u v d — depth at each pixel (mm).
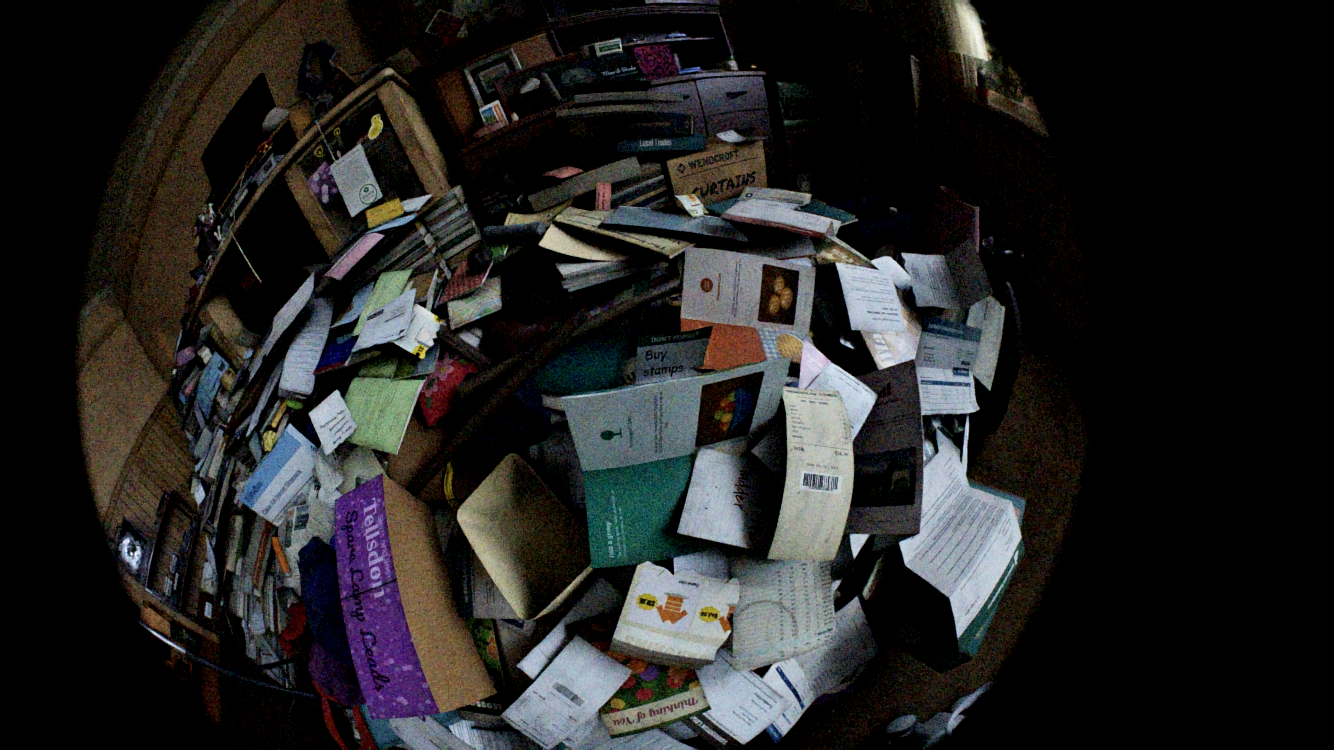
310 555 285
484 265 575
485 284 597
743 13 784
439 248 700
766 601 190
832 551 172
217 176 384
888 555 205
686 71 913
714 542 236
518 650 263
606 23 728
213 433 560
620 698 187
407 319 486
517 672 241
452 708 141
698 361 330
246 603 313
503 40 650
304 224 701
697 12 664
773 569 206
